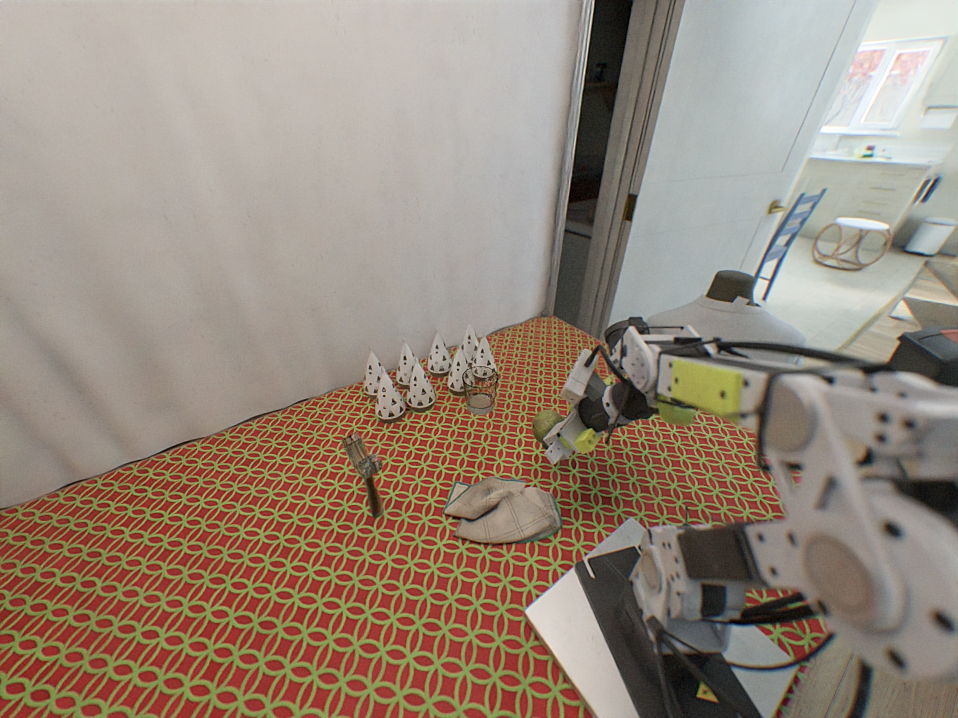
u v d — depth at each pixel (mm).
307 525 590
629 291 1481
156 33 474
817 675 992
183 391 687
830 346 2418
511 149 862
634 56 1118
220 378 722
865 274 3533
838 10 1201
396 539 571
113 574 526
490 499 594
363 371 911
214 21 498
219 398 736
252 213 623
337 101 620
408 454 714
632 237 1331
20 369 546
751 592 509
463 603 496
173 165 540
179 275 609
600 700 402
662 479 667
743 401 259
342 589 510
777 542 231
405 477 669
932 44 3723
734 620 351
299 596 503
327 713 405
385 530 583
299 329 762
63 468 639
